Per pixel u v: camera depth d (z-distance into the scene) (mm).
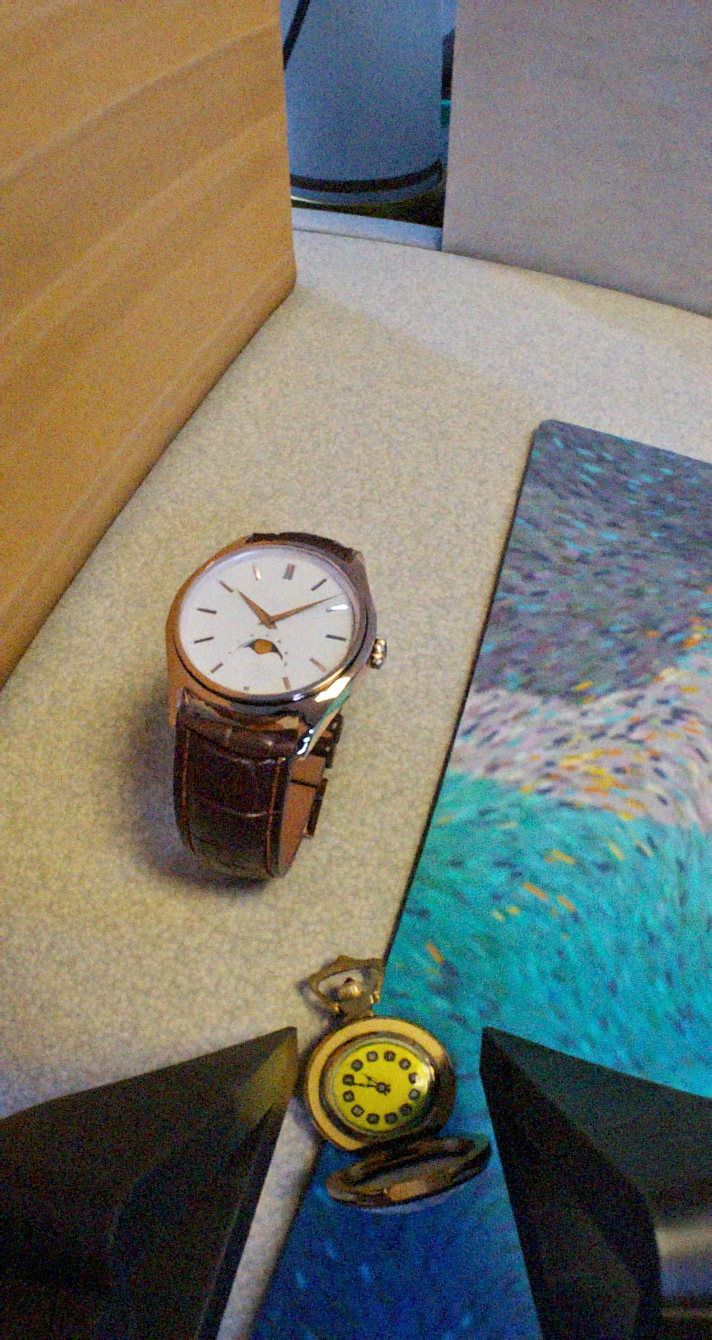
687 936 148
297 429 231
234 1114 92
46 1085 136
